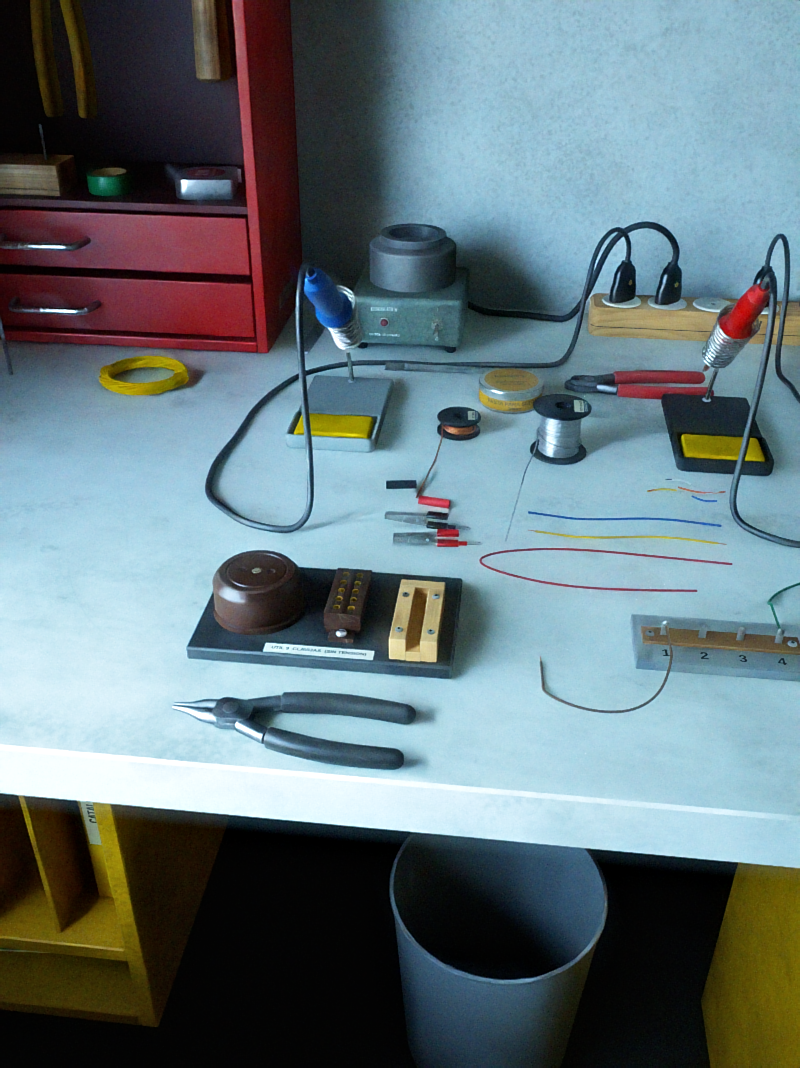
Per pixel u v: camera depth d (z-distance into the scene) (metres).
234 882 1.607
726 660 0.642
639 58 1.084
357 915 1.556
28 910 1.017
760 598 0.713
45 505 0.814
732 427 0.915
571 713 0.611
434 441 0.914
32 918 1.009
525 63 1.099
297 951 1.503
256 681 0.634
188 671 0.642
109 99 1.133
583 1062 1.362
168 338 1.086
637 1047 1.380
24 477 0.853
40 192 1.037
